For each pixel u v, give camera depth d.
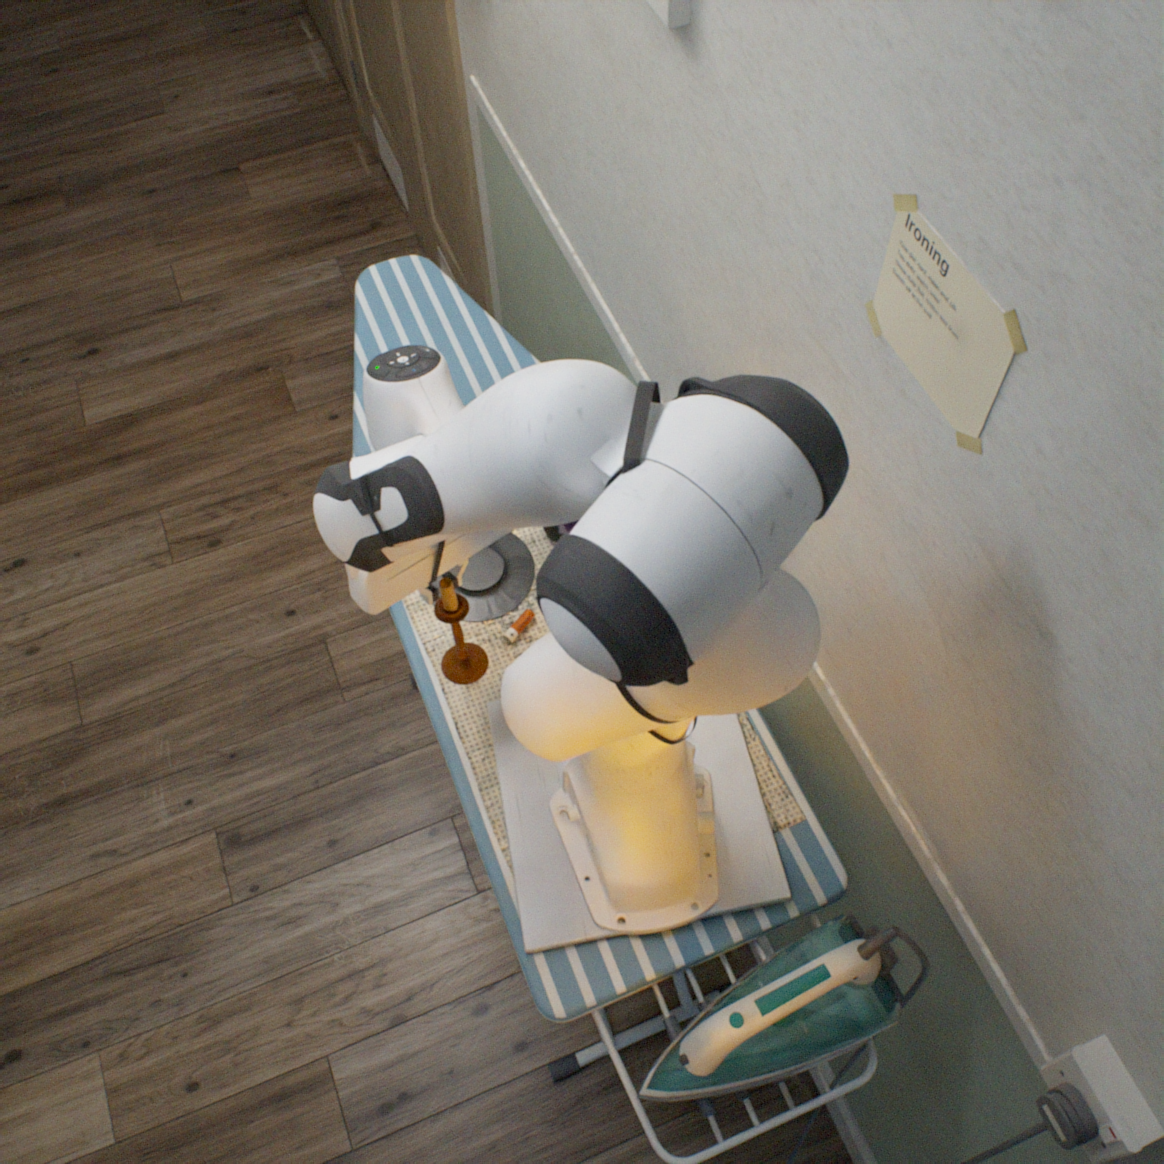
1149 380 0.641
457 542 1.209
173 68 3.527
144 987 2.048
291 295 2.982
